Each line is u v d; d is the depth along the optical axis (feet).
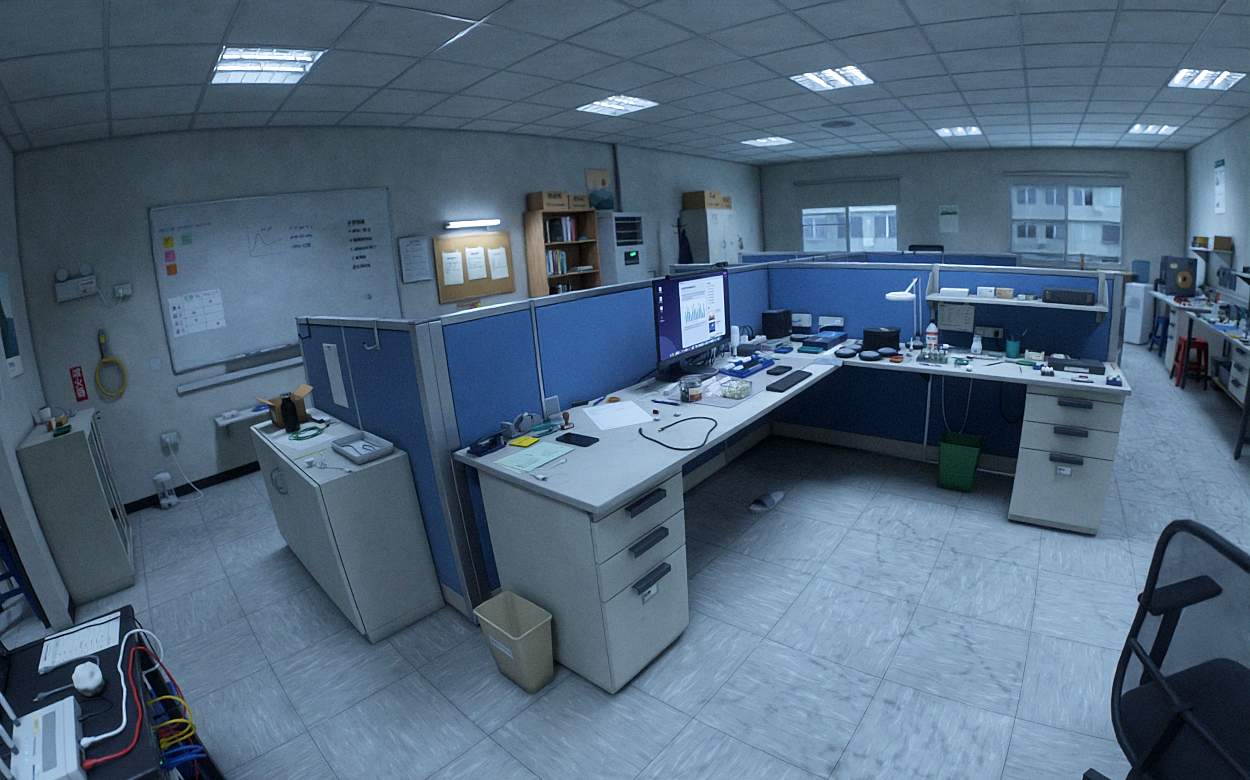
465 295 16.644
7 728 1.464
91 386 8.724
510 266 17.863
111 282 8.879
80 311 8.371
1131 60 8.256
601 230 20.272
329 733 4.600
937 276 9.152
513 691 5.375
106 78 5.768
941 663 5.093
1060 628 5.125
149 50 5.610
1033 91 12.074
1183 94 9.418
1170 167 16.750
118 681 2.126
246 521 9.381
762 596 6.773
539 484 4.972
